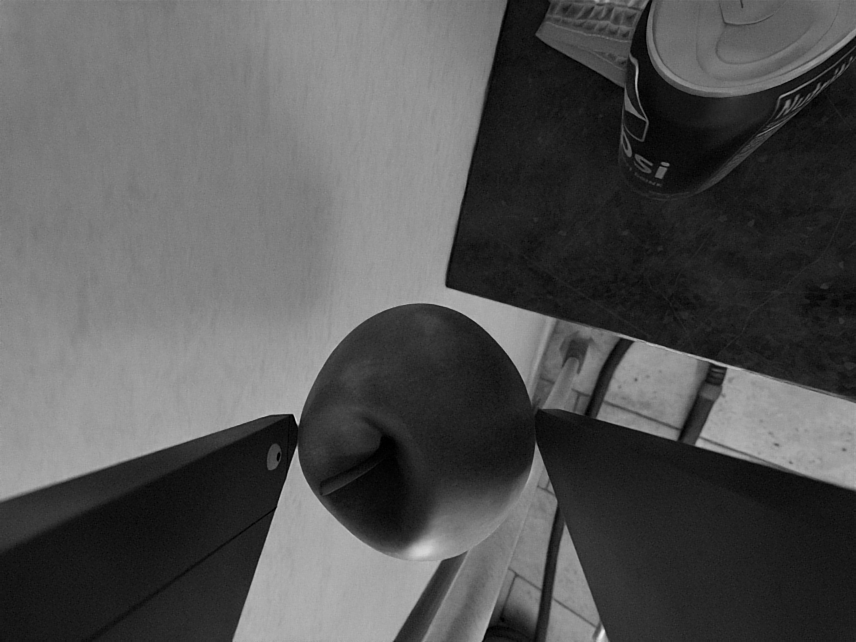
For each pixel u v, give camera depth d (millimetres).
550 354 1104
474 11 199
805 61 82
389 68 154
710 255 184
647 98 105
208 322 116
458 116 218
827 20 80
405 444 71
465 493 68
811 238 163
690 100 96
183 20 87
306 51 117
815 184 161
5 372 78
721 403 885
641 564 52
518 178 233
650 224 197
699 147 113
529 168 229
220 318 119
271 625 205
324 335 169
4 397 79
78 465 95
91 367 91
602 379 997
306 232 141
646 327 203
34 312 79
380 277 196
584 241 216
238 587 62
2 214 71
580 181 213
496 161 240
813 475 807
